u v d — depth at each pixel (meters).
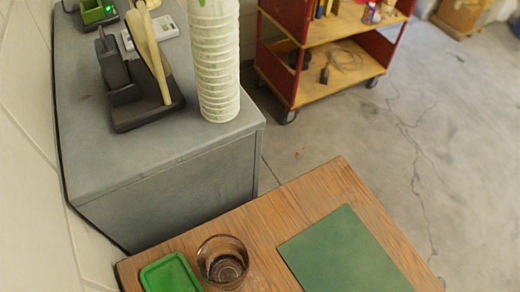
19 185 0.329
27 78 0.485
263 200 0.659
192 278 0.535
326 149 1.669
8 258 0.240
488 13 2.511
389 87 2.022
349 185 0.691
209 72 0.468
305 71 1.777
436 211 1.452
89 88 0.613
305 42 1.253
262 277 0.557
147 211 0.606
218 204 0.762
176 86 0.583
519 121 1.921
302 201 0.662
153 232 0.695
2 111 0.347
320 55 1.884
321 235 0.612
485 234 1.365
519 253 1.288
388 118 1.839
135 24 0.482
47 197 0.407
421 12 2.662
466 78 2.179
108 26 0.767
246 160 0.661
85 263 0.442
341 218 0.636
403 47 2.355
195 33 0.414
